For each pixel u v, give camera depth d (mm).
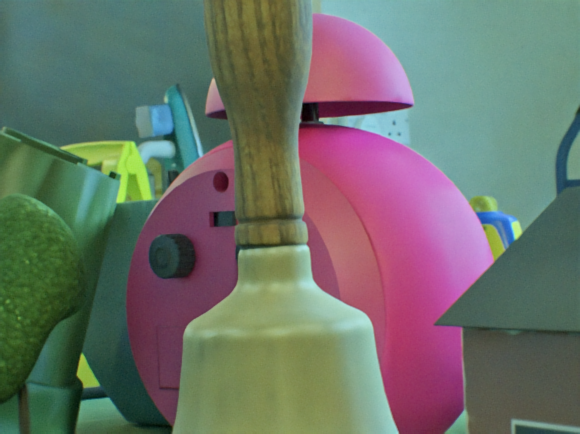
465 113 3078
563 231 278
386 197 413
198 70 4015
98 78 4413
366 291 401
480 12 3110
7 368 432
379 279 402
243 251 350
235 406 332
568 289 256
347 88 428
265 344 332
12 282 433
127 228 559
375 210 409
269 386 331
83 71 4414
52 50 4363
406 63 3003
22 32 4332
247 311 340
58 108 4841
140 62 4146
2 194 505
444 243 417
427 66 3031
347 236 404
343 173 415
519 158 3152
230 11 344
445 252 416
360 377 339
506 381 265
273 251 346
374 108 480
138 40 4002
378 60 438
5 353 431
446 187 436
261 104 346
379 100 433
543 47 3200
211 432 334
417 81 3016
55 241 437
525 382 260
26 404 450
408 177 424
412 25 3014
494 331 267
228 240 424
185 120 2984
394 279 404
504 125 3133
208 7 350
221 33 346
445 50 3057
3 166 506
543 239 280
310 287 348
